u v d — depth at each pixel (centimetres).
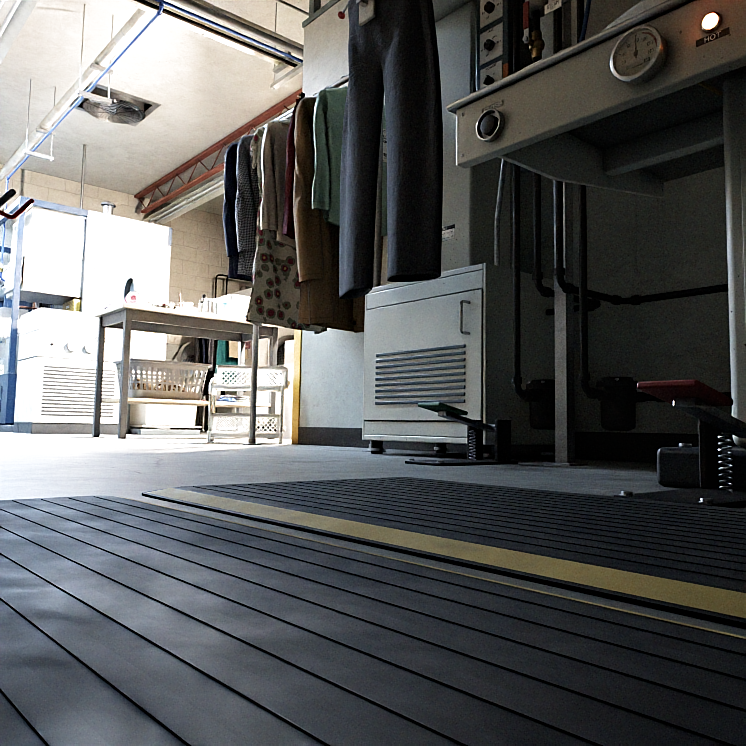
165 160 815.6
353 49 240.4
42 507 67.0
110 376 593.4
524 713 20.2
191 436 565.9
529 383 209.6
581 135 157.5
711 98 139.1
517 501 80.9
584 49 122.1
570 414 196.3
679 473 119.9
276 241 320.4
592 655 25.6
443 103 255.9
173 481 114.9
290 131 306.3
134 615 29.8
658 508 76.1
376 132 234.9
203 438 490.2
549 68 127.8
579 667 24.5
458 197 246.4
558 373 198.2
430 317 233.7
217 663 24.0
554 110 126.2
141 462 169.9
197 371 500.8
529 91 131.0
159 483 110.5
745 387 119.3
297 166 290.3
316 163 284.0
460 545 51.2
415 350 237.6
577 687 22.4
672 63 109.4
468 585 36.7
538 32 204.9
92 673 23.0
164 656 24.9
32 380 560.1
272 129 320.6
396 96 221.1
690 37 107.4
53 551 44.3
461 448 282.8
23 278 634.0
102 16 529.2
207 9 417.4
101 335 478.0
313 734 18.6
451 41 255.0
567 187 201.9
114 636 27.1
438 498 82.7
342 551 46.1
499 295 220.4
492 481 127.8
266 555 44.7
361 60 238.4
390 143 223.2
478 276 219.0
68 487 100.8
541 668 24.1
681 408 97.2
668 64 109.9
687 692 22.1
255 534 52.7
